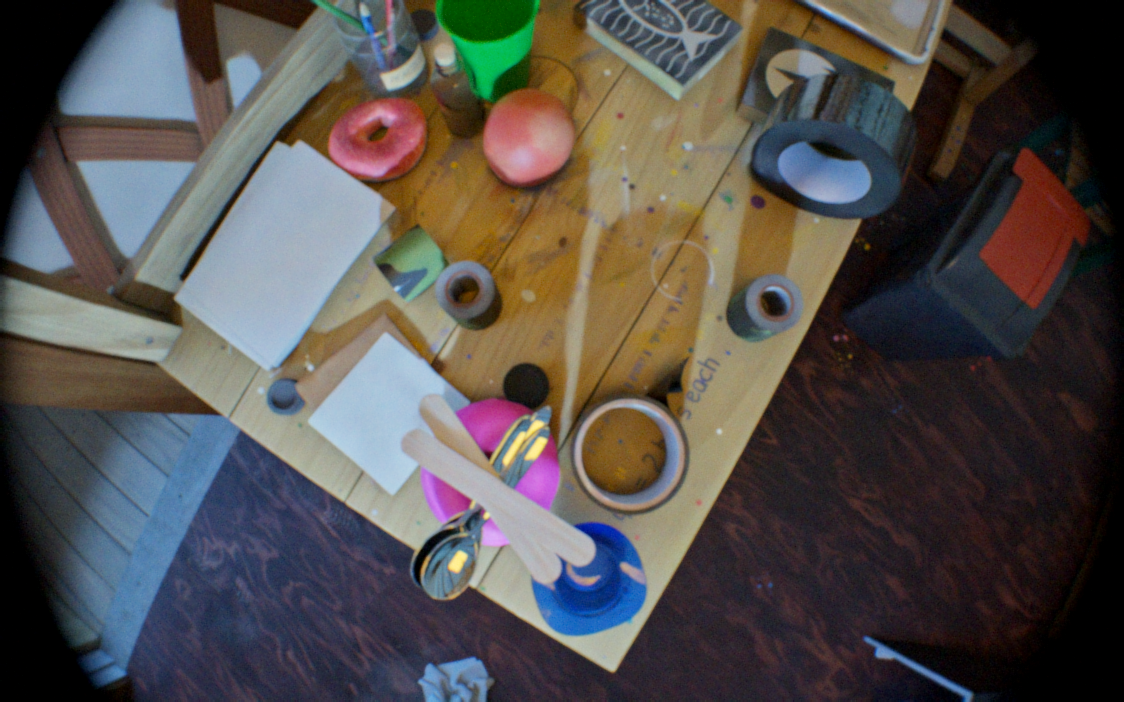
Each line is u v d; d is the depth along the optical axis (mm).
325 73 467
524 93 394
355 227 433
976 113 1448
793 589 1259
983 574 1253
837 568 1265
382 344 436
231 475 1311
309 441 431
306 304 424
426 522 421
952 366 1335
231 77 730
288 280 427
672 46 458
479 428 354
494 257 453
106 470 1314
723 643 1242
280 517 1295
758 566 1269
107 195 682
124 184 696
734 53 481
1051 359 1335
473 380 438
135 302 405
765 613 1252
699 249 452
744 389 435
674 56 457
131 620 1248
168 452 1321
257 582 1271
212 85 680
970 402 1321
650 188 461
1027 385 1325
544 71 479
